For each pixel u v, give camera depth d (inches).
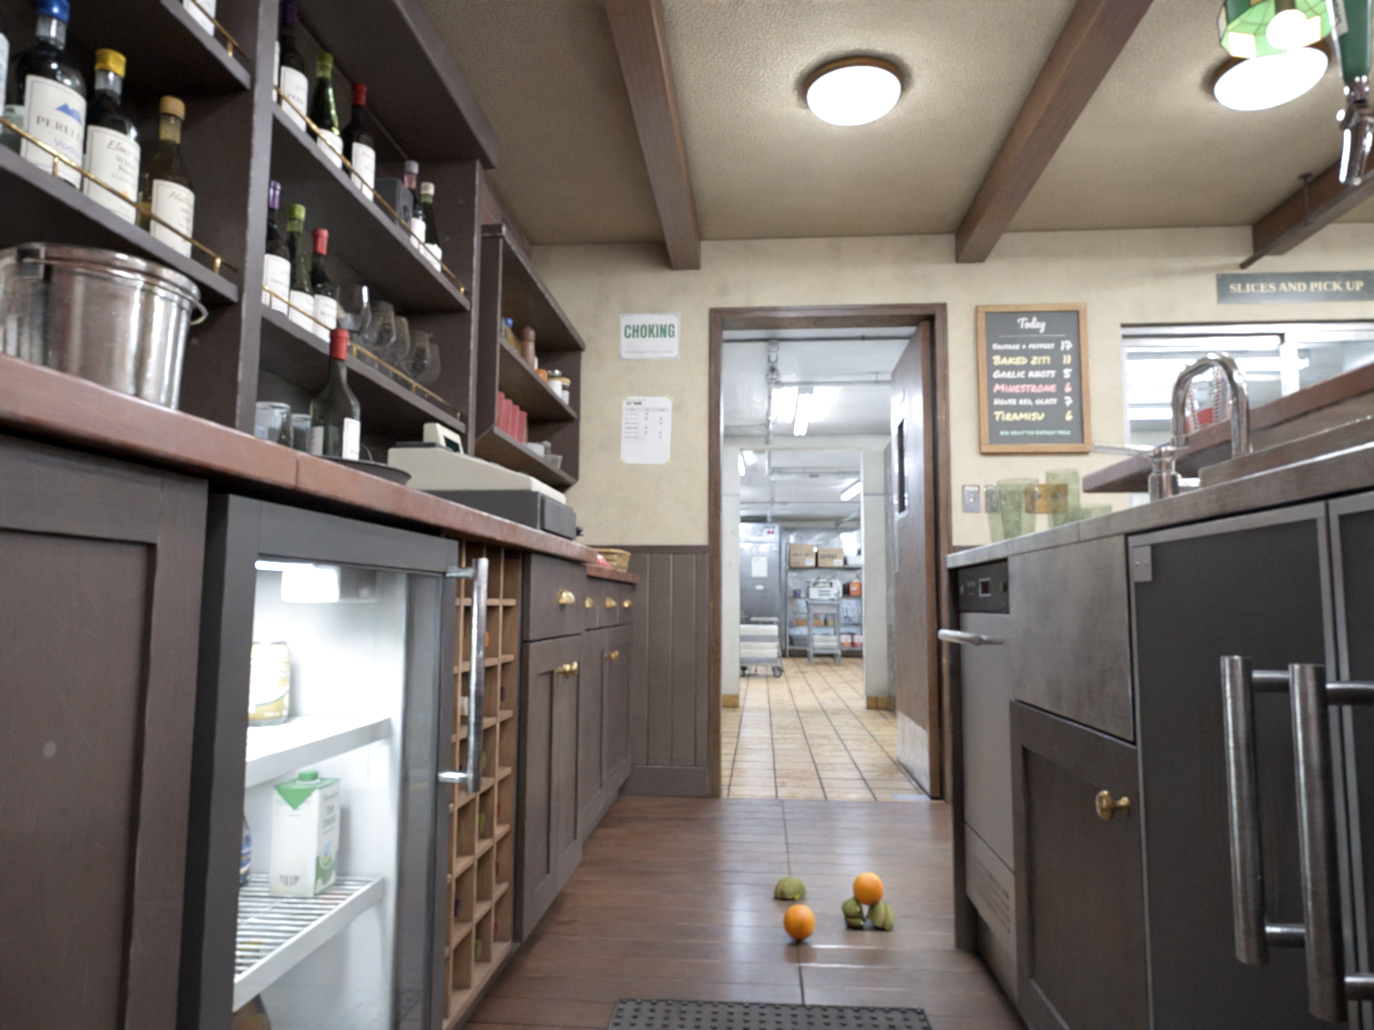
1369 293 141.67
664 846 113.09
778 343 169.18
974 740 75.91
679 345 150.16
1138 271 145.11
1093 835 47.43
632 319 151.19
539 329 138.29
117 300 32.16
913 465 156.44
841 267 149.22
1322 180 126.01
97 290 31.80
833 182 130.31
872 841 116.09
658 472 148.28
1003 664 66.75
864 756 181.31
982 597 73.05
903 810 133.73
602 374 150.75
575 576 91.04
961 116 112.53
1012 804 61.64
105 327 31.90
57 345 31.26
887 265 148.61
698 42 98.03
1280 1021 29.81
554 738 81.66
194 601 29.87
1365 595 25.56
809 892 95.35
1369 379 44.96
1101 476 80.40
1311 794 24.45
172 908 28.72
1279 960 29.86
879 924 83.81
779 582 540.34
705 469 147.69
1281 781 29.72
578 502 148.89
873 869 103.76
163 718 28.31
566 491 147.91
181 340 34.74
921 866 105.14
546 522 77.99
